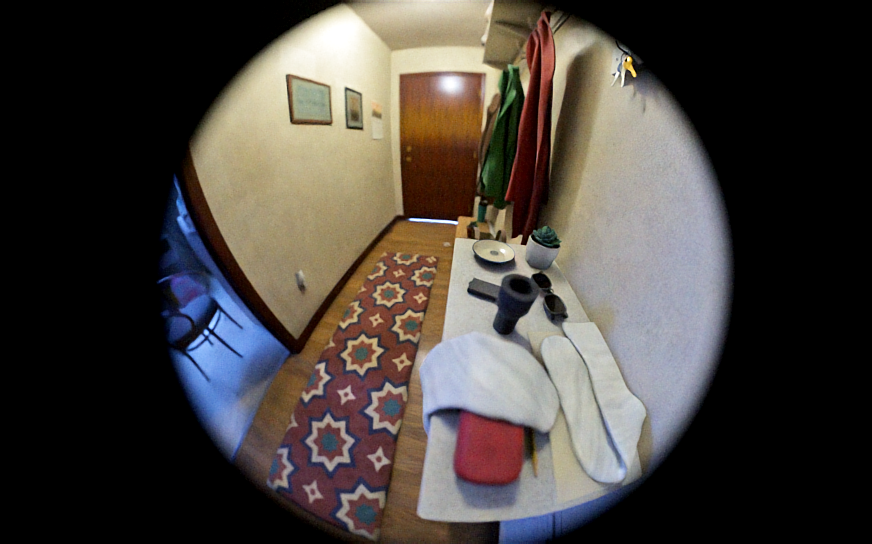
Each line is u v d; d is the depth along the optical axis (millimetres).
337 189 1188
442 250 1984
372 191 1763
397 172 2230
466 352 191
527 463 120
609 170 236
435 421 163
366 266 1696
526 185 543
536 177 466
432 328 1176
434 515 81
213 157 281
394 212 2524
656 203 147
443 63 1285
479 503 90
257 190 545
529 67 340
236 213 463
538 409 141
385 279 1540
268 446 422
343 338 1041
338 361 909
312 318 1057
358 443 576
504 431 122
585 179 317
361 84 1013
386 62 1194
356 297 1345
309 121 702
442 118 1742
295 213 832
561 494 83
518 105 614
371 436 614
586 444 117
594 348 221
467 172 2158
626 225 212
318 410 658
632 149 170
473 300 319
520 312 216
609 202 250
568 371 191
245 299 566
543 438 140
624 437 98
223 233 416
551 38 190
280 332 762
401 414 723
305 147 763
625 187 204
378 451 562
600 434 121
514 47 527
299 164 764
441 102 1613
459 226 1415
